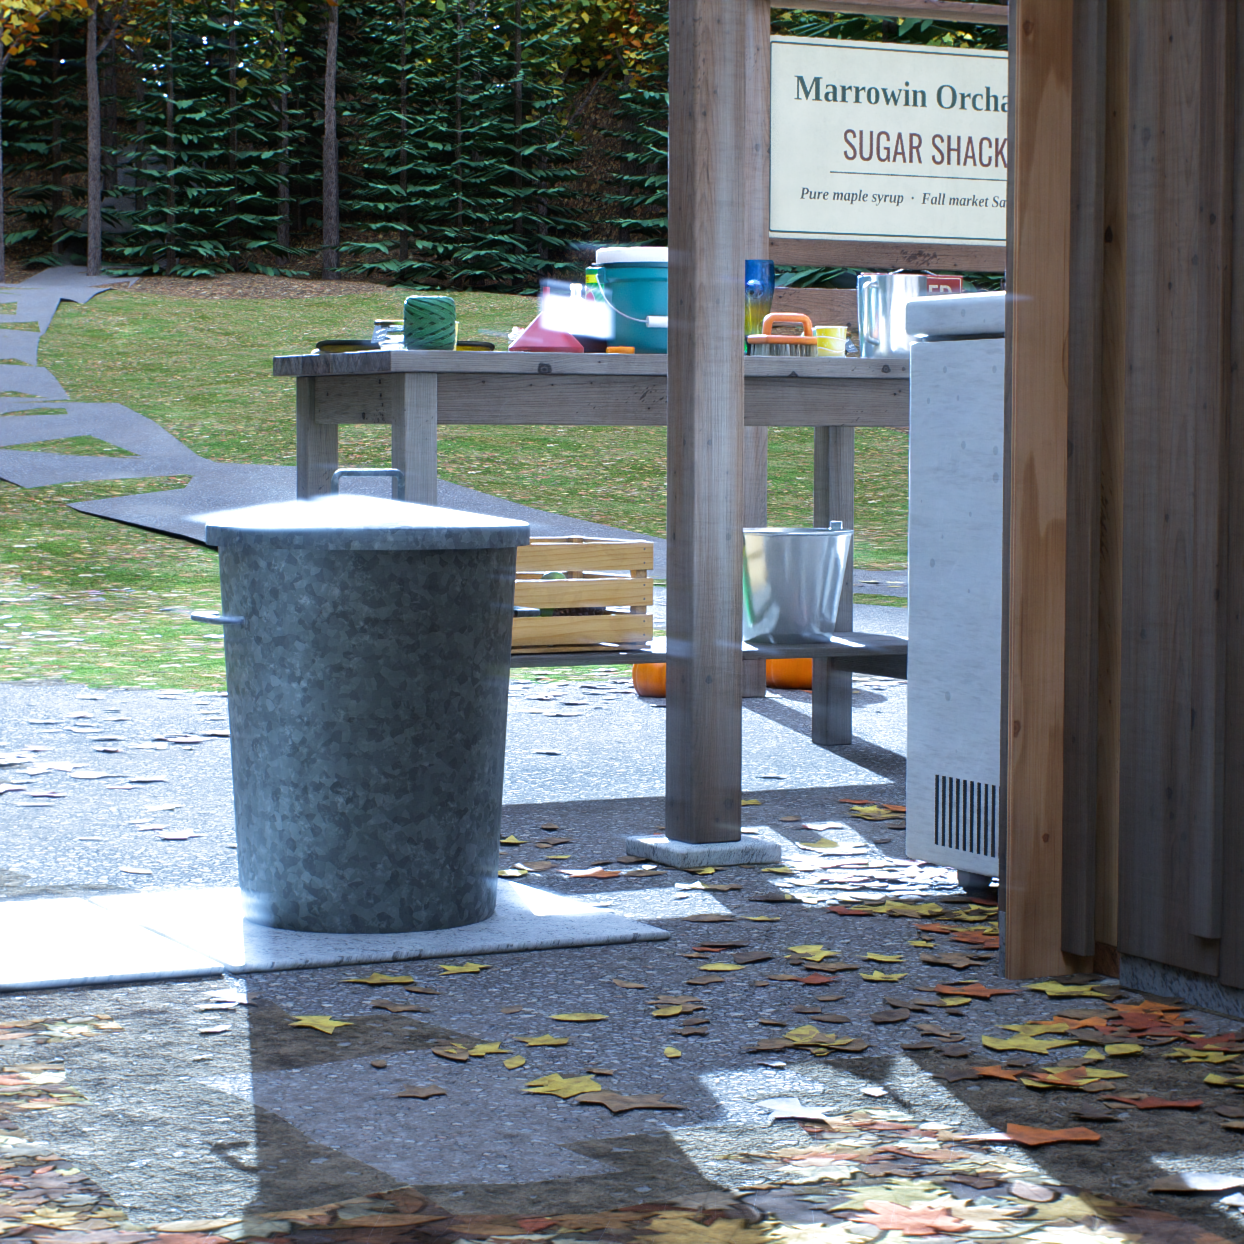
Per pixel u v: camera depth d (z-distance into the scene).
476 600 3.940
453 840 3.954
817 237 7.664
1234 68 3.392
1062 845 3.699
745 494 7.575
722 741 4.667
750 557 6.042
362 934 3.921
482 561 3.942
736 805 4.685
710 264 4.611
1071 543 3.667
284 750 3.919
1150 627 3.558
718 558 4.646
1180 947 3.522
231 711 4.010
